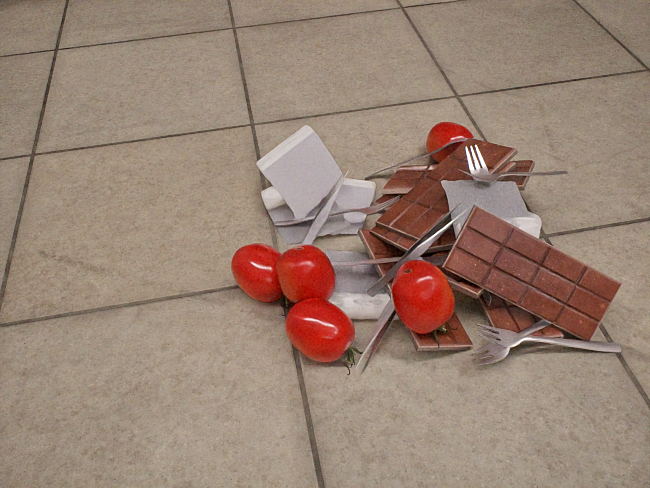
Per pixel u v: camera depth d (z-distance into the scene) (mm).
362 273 687
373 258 668
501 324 618
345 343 591
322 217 718
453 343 610
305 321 587
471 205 653
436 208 665
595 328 614
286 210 764
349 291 675
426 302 567
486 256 602
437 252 658
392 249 687
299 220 741
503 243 603
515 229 600
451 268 602
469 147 726
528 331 608
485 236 602
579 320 613
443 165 717
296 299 622
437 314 572
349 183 771
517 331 613
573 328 613
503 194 657
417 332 590
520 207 648
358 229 742
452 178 694
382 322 614
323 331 583
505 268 604
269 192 752
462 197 659
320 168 750
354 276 685
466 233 599
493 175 667
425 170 769
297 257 608
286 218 757
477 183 675
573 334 616
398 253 686
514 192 657
